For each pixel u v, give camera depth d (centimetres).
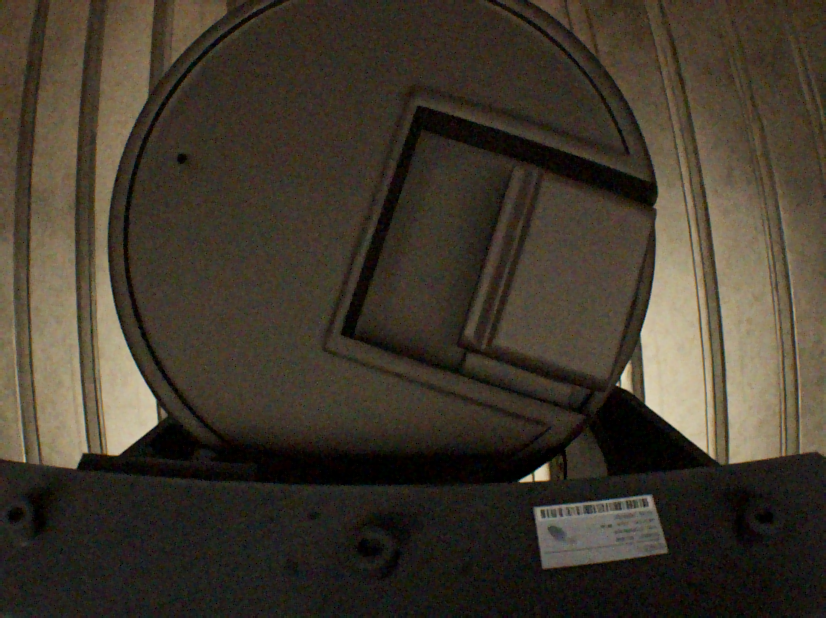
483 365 9.0
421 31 8.6
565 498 6.1
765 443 24.3
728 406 24.6
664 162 25.7
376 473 8.1
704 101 25.8
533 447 7.9
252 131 8.7
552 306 7.8
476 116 8.3
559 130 8.2
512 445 8.1
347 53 8.7
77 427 26.6
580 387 9.0
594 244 7.8
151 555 5.7
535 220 7.9
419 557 5.7
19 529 5.6
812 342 24.5
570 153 8.2
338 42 8.7
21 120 28.3
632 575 5.3
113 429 26.5
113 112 27.8
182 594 5.4
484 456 8.1
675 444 10.6
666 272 25.3
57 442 26.7
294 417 8.3
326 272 8.4
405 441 8.2
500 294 7.9
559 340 7.7
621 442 11.9
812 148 25.2
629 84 26.1
